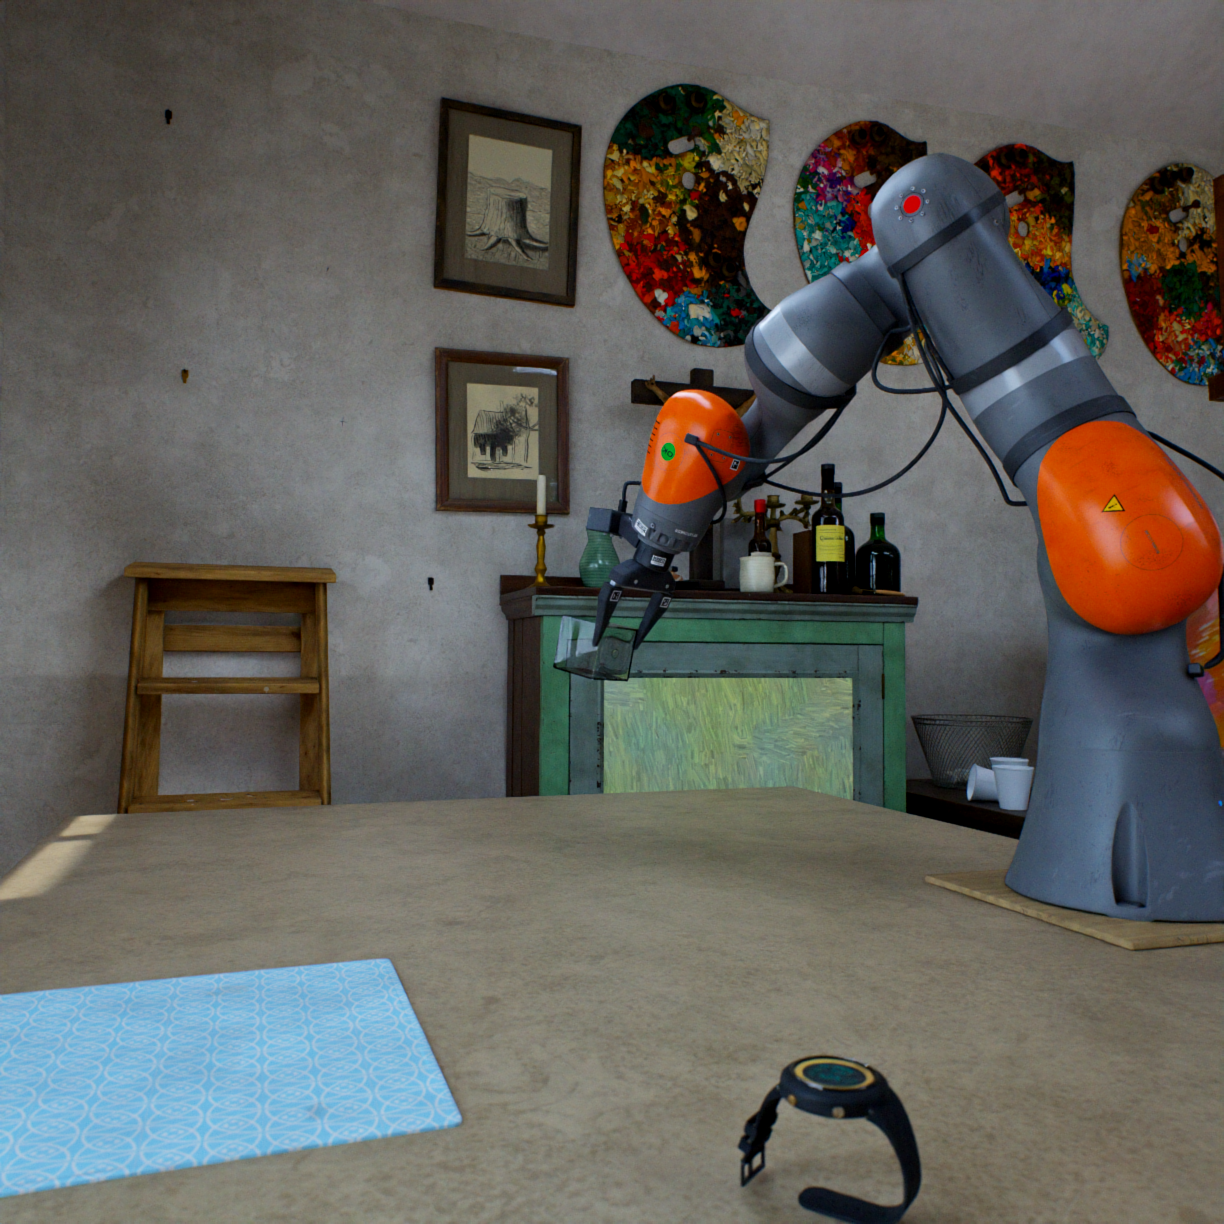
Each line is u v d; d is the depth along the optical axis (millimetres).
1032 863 1101
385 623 2553
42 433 2334
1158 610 1032
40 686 2316
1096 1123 588
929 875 1207
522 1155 542
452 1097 607
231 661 2440
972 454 3110
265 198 2500
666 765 2373
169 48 2444
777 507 2722
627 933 973
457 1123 575
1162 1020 758
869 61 2889
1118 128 3278
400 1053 673
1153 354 3328
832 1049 691
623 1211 489
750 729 2442
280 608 2425
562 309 2724
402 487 2577
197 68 2462
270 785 2458
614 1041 701
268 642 2440
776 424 1362
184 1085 625
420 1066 652
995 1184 519
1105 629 1104
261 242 2494
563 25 2688
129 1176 522
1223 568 1101
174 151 2441
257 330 2484
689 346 2834
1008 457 1125
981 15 2739
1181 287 3354
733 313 2860
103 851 1374
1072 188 3236
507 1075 644
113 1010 756
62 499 2341
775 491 2901
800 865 1299
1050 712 1132
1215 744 1067
